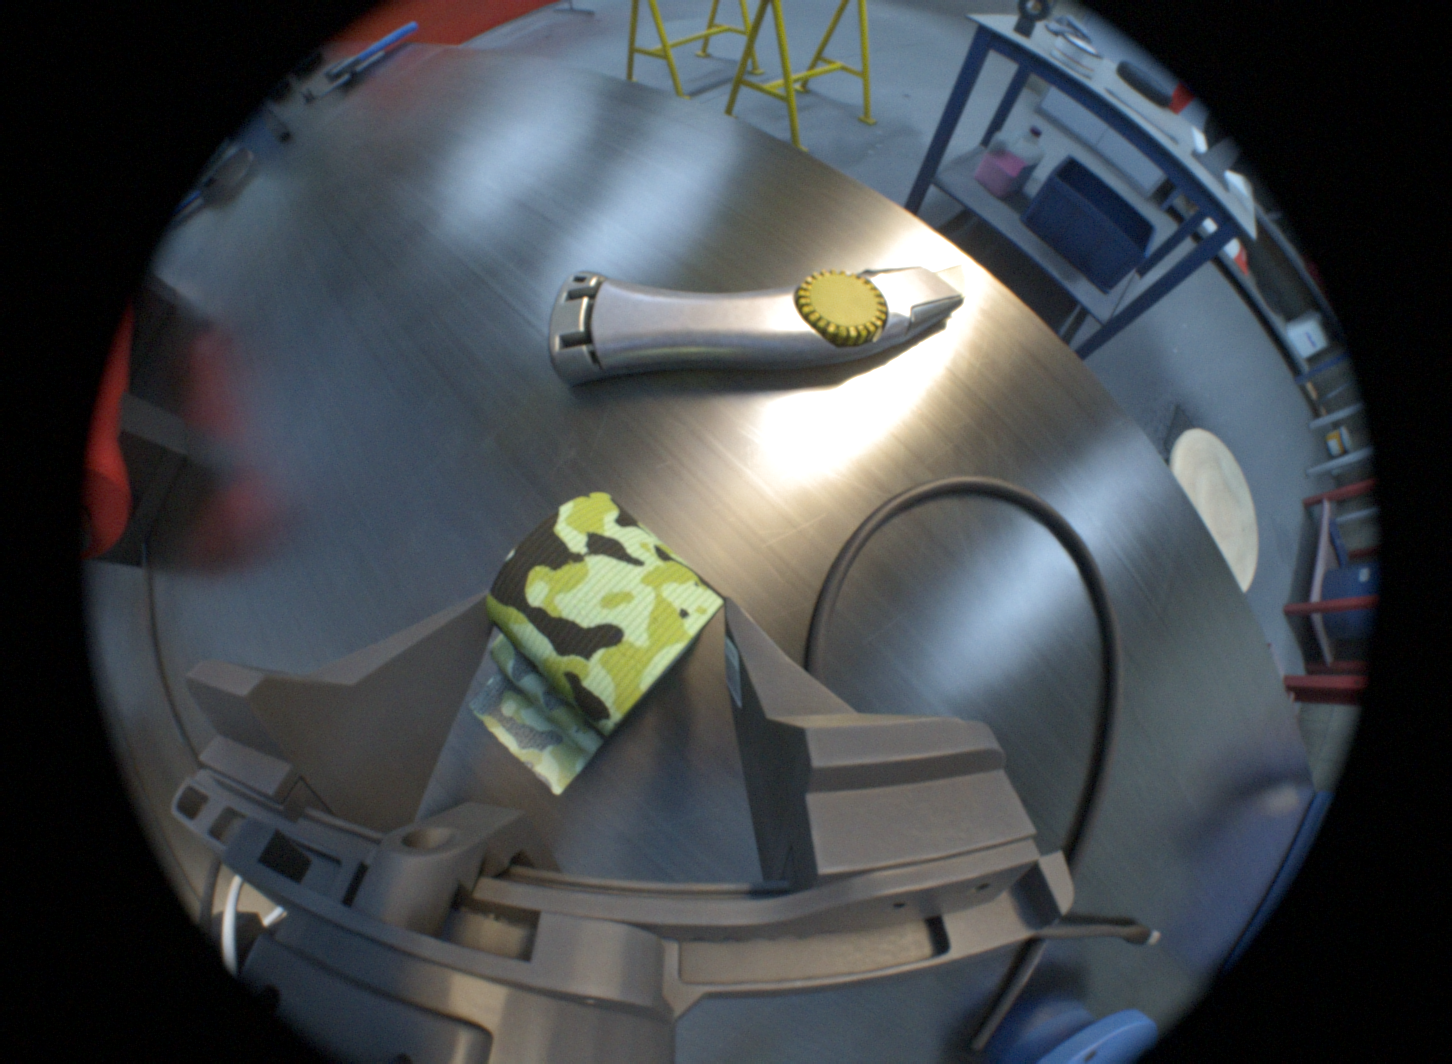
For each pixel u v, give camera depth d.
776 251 0.185
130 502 0.126
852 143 1.346
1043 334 0.182
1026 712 0.153
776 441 0.169
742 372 0.174
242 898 0.123
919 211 1.280
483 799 0.146
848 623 0.159
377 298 0.182
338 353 0.177
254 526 0.161
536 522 0.163
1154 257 0.948
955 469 0.169
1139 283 1.290
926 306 0.161
